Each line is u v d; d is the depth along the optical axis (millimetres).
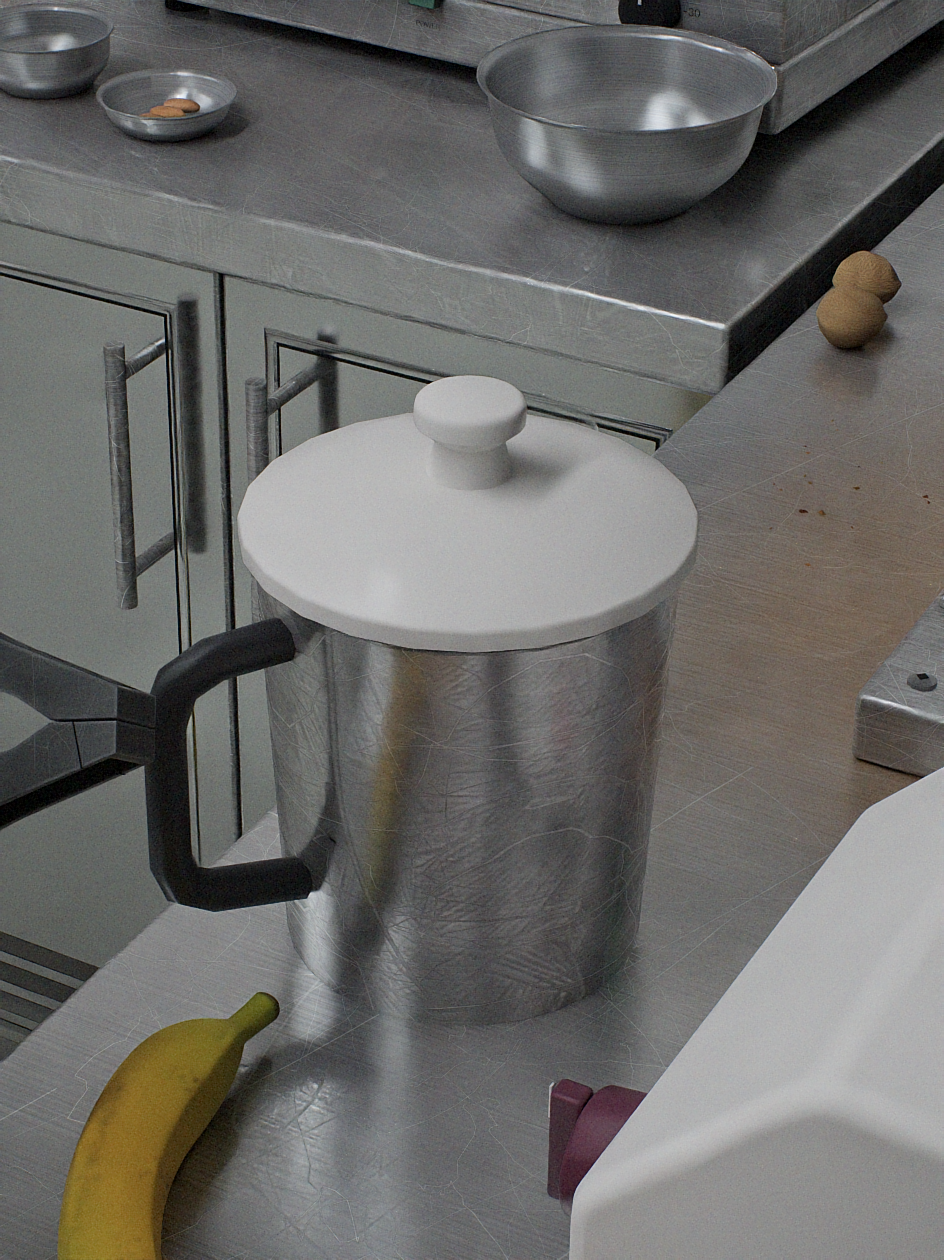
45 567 1791
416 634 892
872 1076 709
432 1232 898
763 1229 734
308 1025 983
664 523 939
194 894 955
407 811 937
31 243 1678
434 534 914
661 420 1523
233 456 1677
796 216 1579
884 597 1232
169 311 1649
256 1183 916
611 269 1516
